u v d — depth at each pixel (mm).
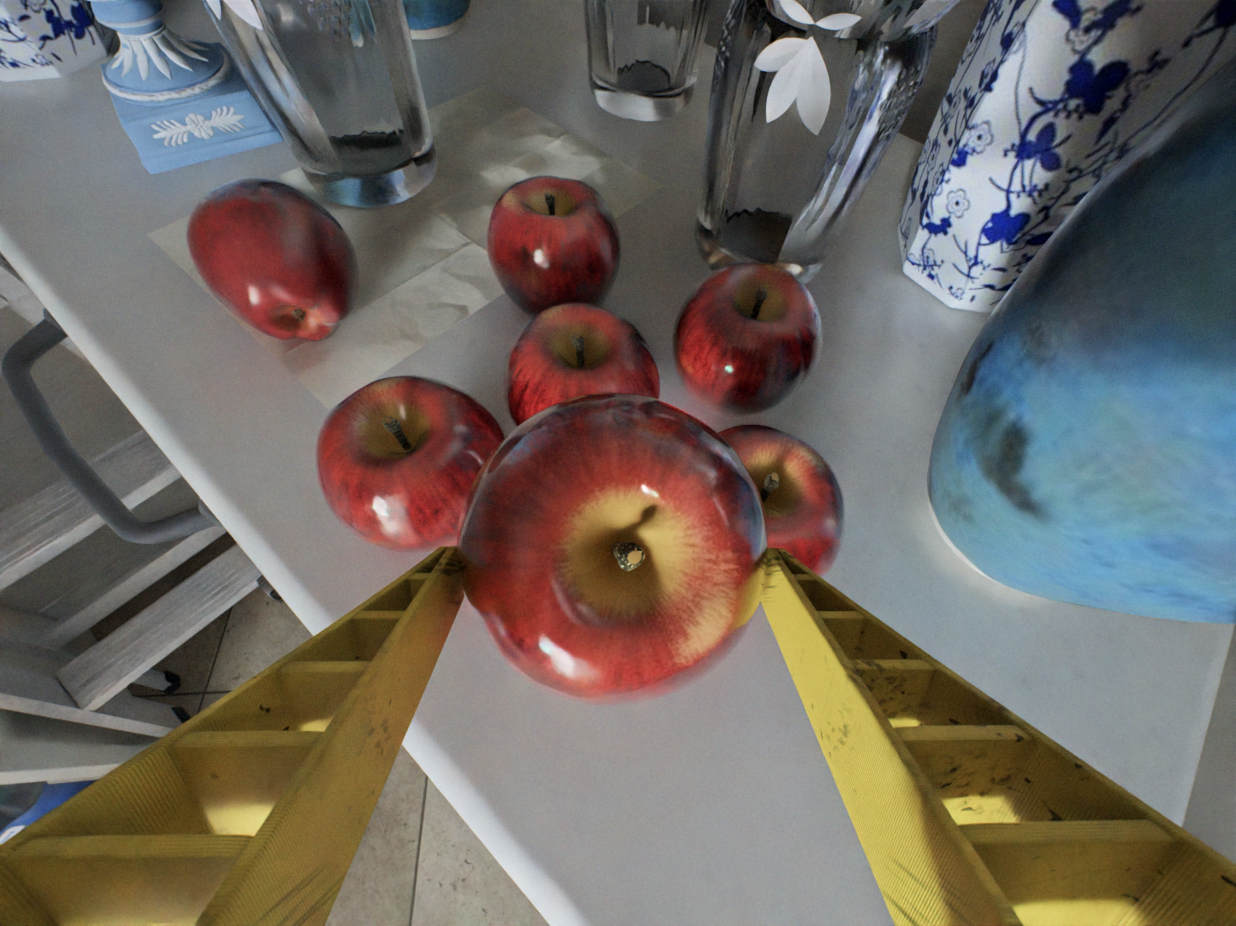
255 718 74
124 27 310
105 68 336
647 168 386
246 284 230
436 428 182
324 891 62
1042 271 157
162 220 328
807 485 179
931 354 309
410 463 174
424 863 849
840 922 177
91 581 946
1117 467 136
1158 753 208
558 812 187
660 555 100
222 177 352
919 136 483
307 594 220
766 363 217
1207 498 123
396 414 189
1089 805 62
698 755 199
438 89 423
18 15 362
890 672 79
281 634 1009
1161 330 120
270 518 235
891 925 177
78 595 940
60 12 379
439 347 290
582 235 243
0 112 374
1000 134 246
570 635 92
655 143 402
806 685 93
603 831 185
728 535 93
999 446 172
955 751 68
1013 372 163
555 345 206
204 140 353
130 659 756
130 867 51
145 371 271
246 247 226
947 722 79
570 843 183
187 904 54
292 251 234
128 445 648
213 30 450
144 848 51
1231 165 108
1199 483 122
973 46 261
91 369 745
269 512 237
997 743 67
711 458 97
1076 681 220
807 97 222
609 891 177
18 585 856
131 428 837
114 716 772
